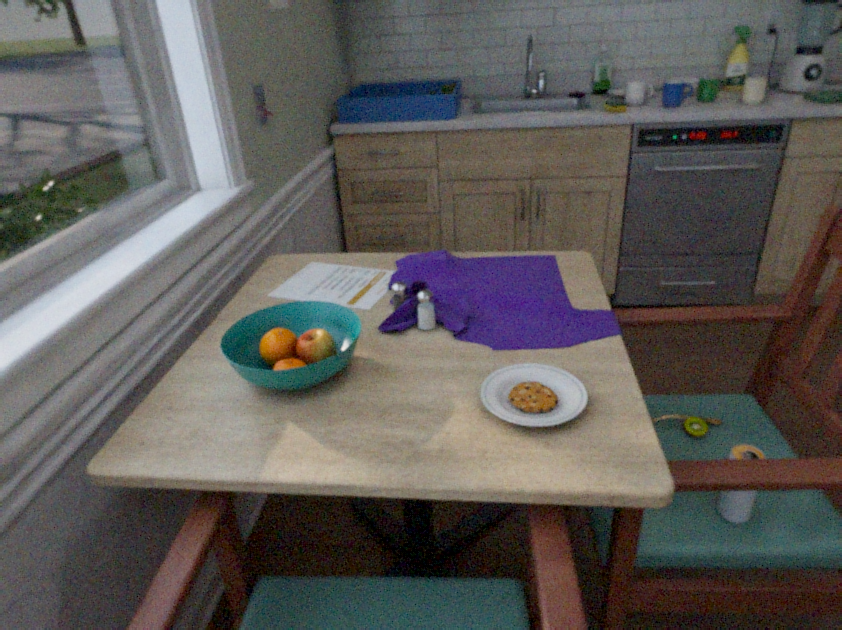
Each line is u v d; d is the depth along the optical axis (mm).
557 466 880
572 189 2555
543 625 736
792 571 1541
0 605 887
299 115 2227
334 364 1037
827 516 1117
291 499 1864
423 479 872
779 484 921
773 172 2437
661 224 2590
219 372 1161
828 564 1065
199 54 1488
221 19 1597
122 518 1176
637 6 2719
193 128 1579
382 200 2678
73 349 1020
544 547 833
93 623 1092
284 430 991
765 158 2415
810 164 2404
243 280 1733
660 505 828
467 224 2689
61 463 995
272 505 1846
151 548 1275
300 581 1055
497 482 858
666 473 855
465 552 1650
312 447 948
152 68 1494
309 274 1558
